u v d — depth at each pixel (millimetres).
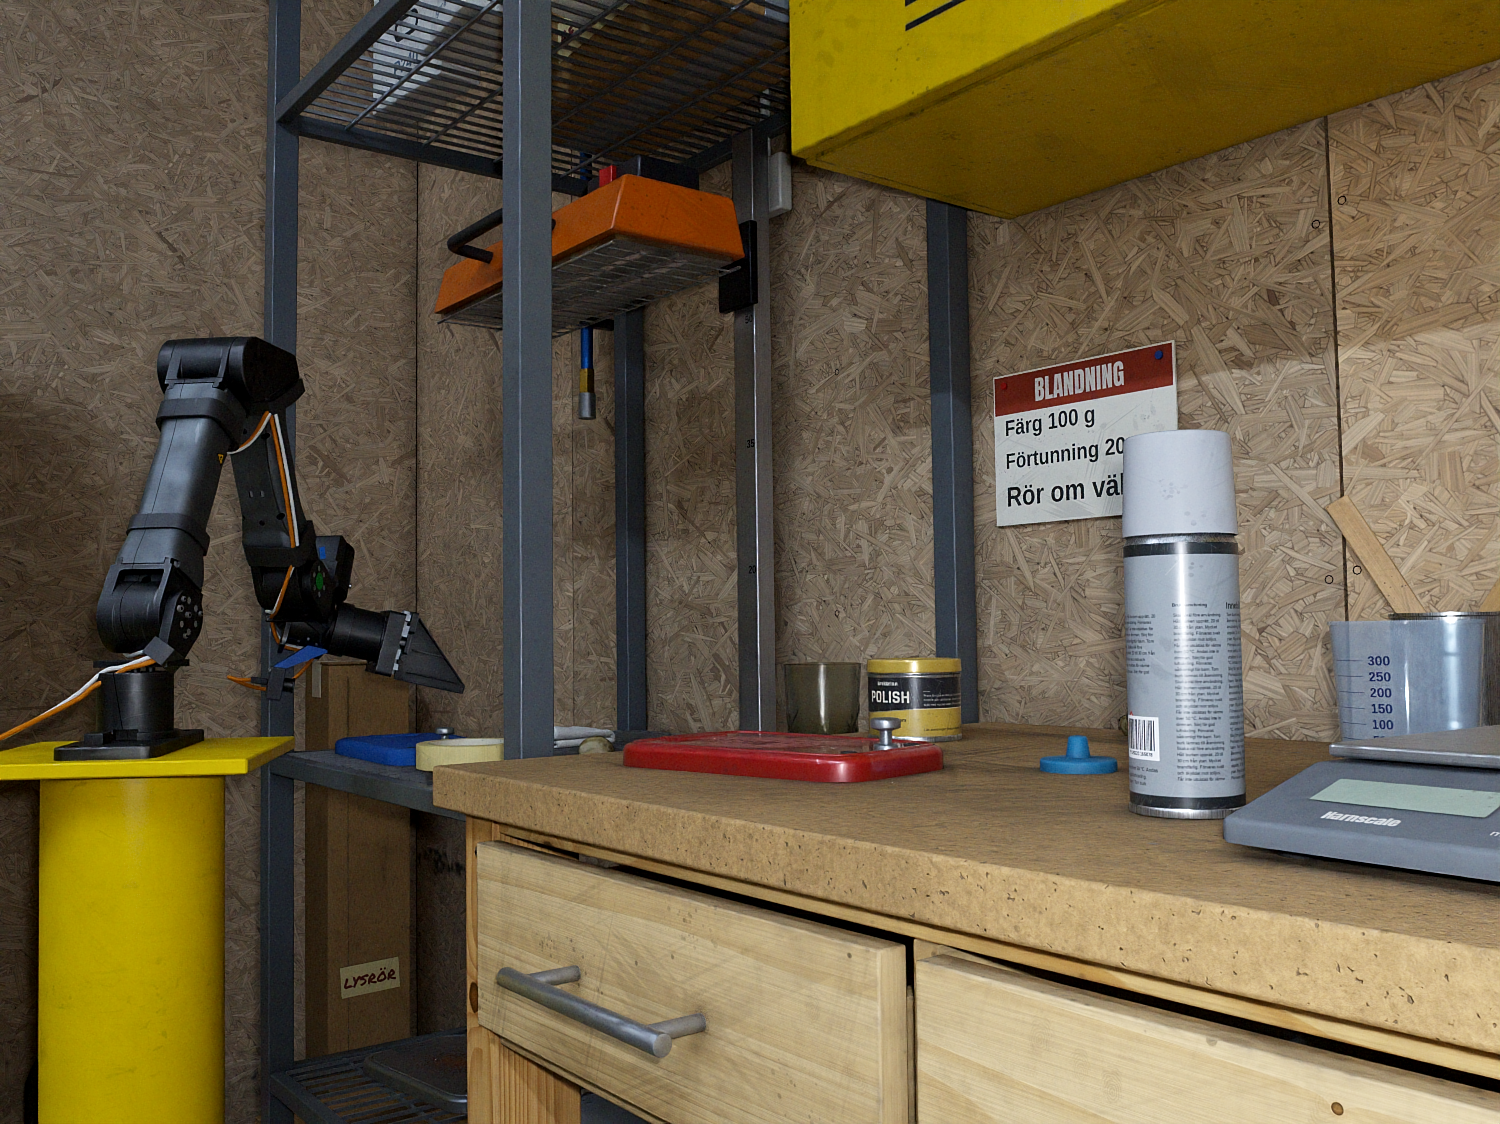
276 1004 1466
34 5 2071
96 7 2129
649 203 1242
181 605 1098
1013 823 623
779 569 1576
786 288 1577
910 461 1403
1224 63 933
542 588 1015
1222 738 627
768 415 1551
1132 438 654
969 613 1311
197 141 2220
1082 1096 485
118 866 1021
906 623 1402
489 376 2205
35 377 2048
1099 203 1212
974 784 781
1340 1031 425
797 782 804
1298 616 1047
